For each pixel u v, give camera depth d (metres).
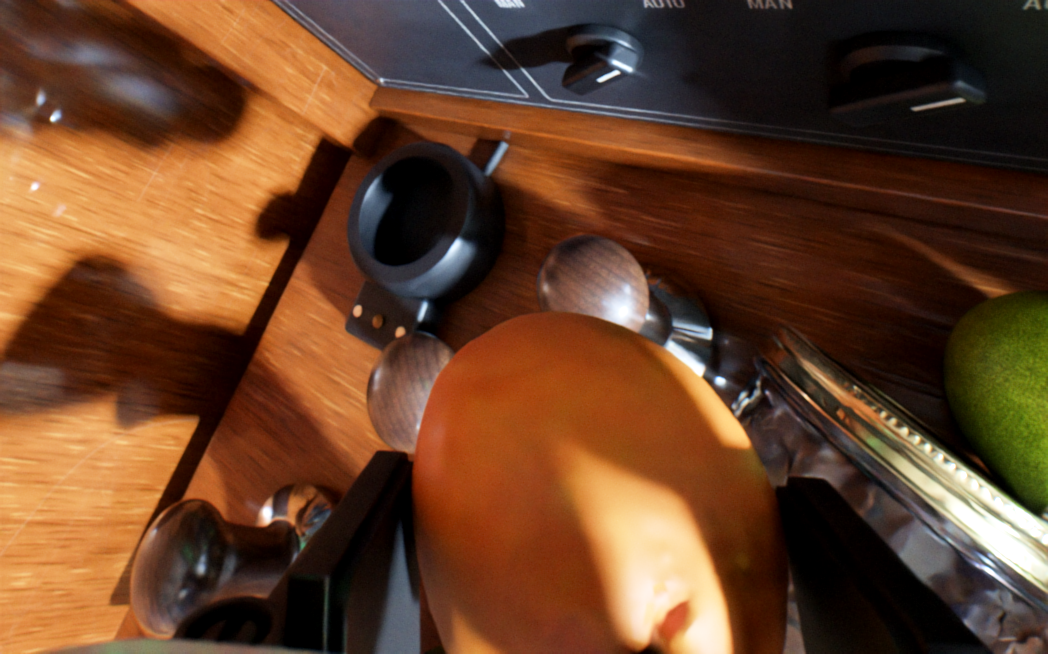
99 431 0.339
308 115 0.391
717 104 0.257
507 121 0.357
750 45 0.210
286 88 0.378
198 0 0.332
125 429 0.351
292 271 0.444
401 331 0.314
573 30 0.245
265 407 0.355
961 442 0.203
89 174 0.336
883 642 0.061
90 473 0.336
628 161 0.320
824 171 0.252
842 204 0.261
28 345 0.313
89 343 0.336
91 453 0.336
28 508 0.312
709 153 0.282
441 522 0.081
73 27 0.330
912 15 0.167
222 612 0.067
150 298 0.362
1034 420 0.159
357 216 0.357
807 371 0.177
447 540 0.080
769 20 0.194
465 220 0.316
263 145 0.424
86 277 0.334
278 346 0.377
